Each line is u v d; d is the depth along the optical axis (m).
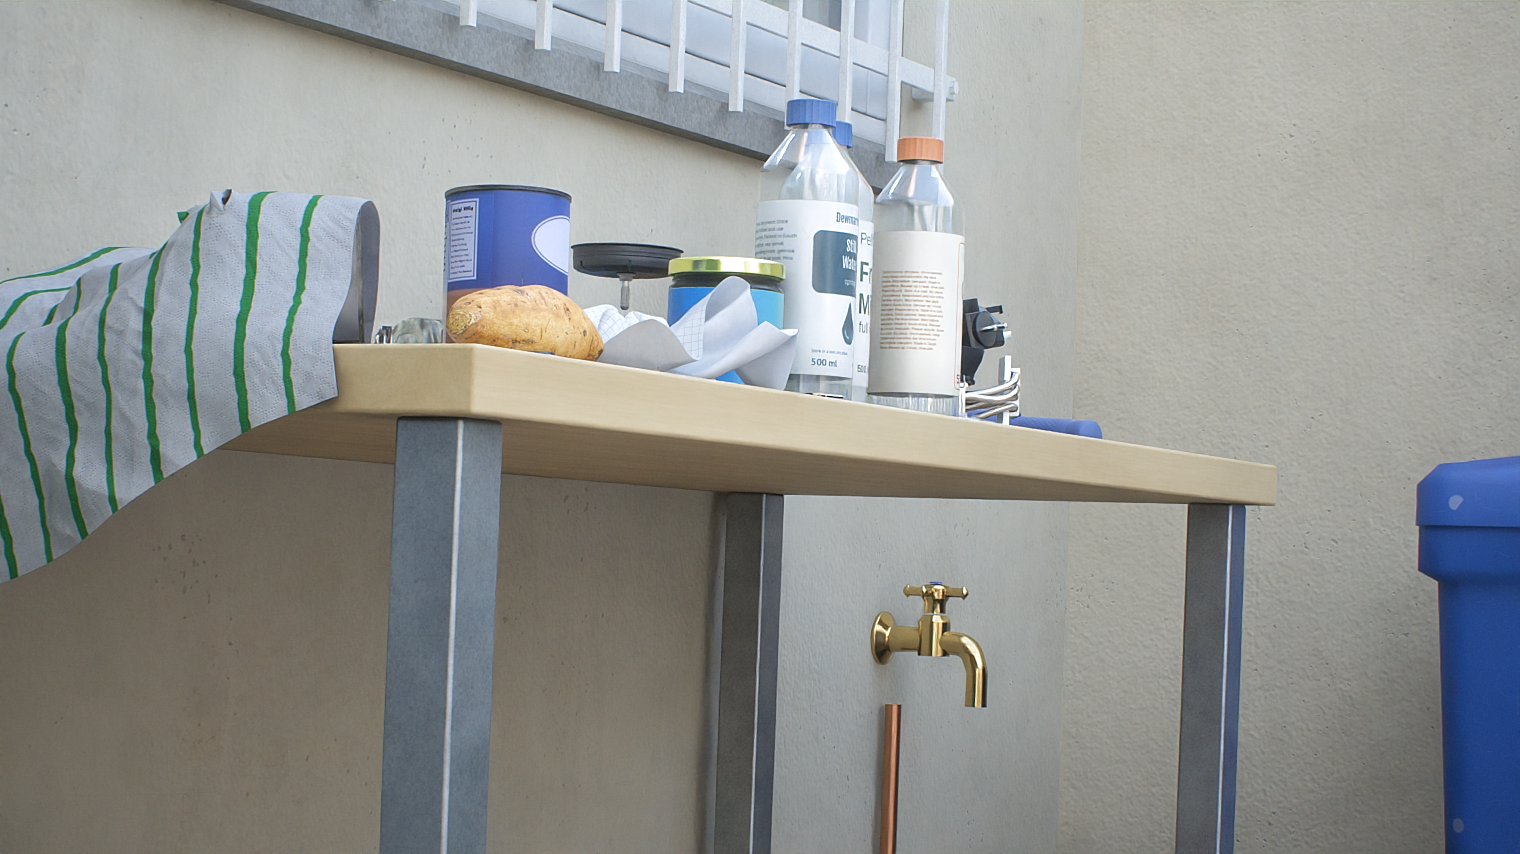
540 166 2.475
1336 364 3.375
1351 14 3.392
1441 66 3.339
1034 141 3.412
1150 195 3.492
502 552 2.430
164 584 2.048
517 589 2.451
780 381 1.755
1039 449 2.069
